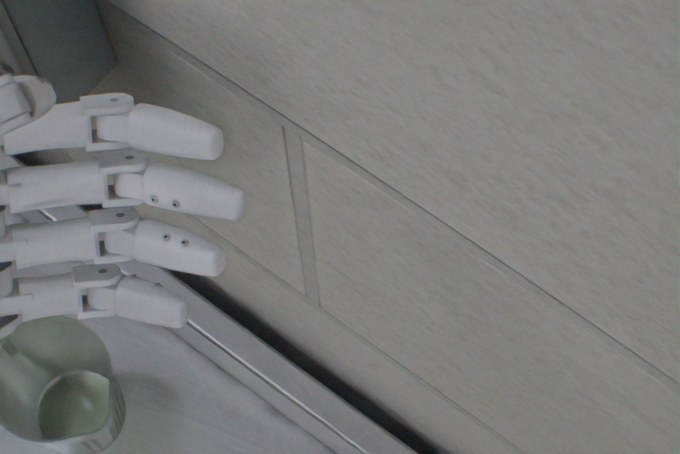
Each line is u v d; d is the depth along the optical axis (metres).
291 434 0.746
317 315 0.640
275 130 0.453
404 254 0.473
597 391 0.455
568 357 0.446
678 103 0.267
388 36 0.333
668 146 0.284
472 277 0.444
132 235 0.370
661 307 0.359
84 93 0.498
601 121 0.296
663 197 0.305
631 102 0.280
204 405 0.754
